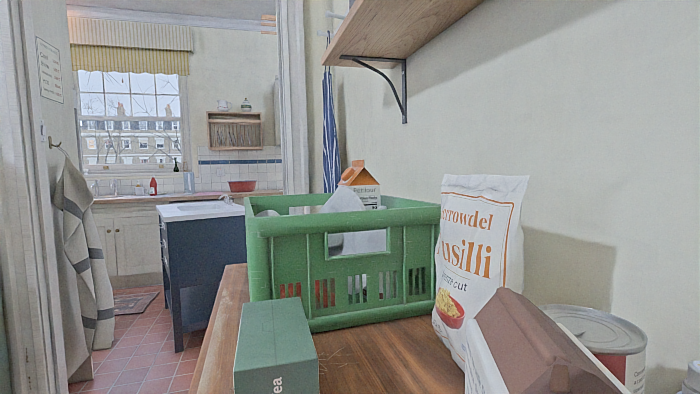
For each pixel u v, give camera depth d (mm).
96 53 3623
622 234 353
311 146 1512
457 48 616
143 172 3941
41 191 1296
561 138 417
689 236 298
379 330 483
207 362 412
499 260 324
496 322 198
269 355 280
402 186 871
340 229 470
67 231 1568
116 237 3314
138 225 3364
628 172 345
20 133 1222
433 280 521
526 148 471
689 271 300
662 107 314
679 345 309
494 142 533
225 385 367
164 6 3590
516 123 487
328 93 1329
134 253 3366
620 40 346
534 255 466
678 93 301
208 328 502
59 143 1613
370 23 613
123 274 3353
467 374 215
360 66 868
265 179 4204
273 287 449
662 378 324
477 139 573
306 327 328
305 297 469
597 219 378
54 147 1641
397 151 891
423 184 762
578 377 138
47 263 1314
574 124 400
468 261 359
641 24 327
